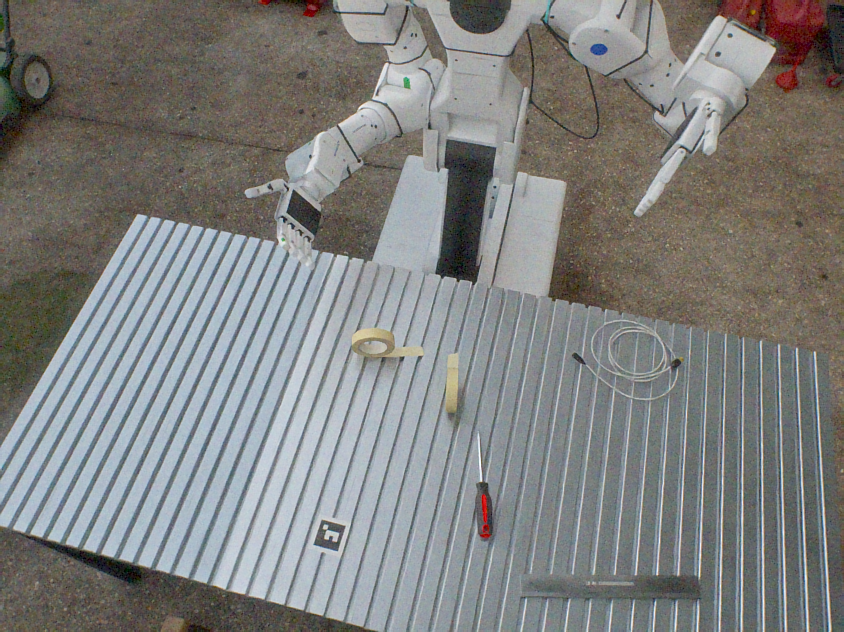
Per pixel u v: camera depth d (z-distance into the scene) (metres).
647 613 1.129
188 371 1.370
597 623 1.122
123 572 1.777
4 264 2.428
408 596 1.147
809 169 2.609
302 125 2.767
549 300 1.446
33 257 2.442
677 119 1.266
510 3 1.166
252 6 3.172
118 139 2.739
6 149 2.719
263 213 2.533
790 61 2.898
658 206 2.525
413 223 2.021
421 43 1.418
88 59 2.994
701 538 1.190
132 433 1.304
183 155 2.689
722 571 1.161
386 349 1.353
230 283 1.479
